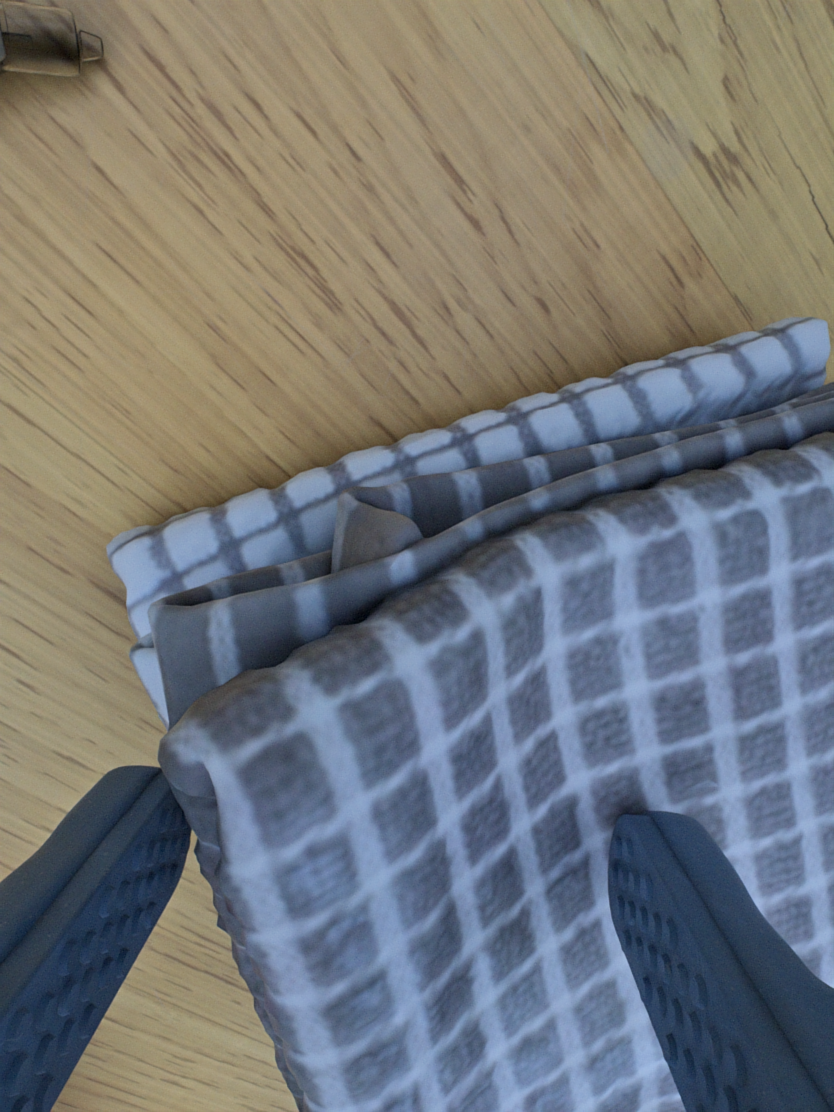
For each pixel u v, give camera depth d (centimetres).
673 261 14.4
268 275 12.4
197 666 8.8
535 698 9.3
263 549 11.8
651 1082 11.6
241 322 12.6
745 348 13.1
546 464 11.1
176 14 10.9
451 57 12.1
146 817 8.6
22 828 14.4
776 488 9.7
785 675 10.4
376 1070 8.5
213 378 12.7
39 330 11.7
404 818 7.7
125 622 13.7
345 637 7.8
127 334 12.1
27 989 5.9
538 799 9.7
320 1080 8.4
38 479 12.5
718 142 13.9
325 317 12.9
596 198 13.6
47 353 11.9
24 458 12.3
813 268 15.3
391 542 9.0
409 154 12.4
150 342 12.3
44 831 14.6
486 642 8.2
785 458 10.0
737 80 13.6
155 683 11.1
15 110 10.7
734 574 9.6
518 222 13.3
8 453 12.2
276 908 7.2
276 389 13.1
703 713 10.2
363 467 12.2
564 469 11.2
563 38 12.5
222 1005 17.2
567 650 9.5
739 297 15.1
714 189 14.2
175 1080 17.6
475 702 8.2
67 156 11.1
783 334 13.3
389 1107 8.9
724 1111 6.2
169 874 9.3
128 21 10.8
